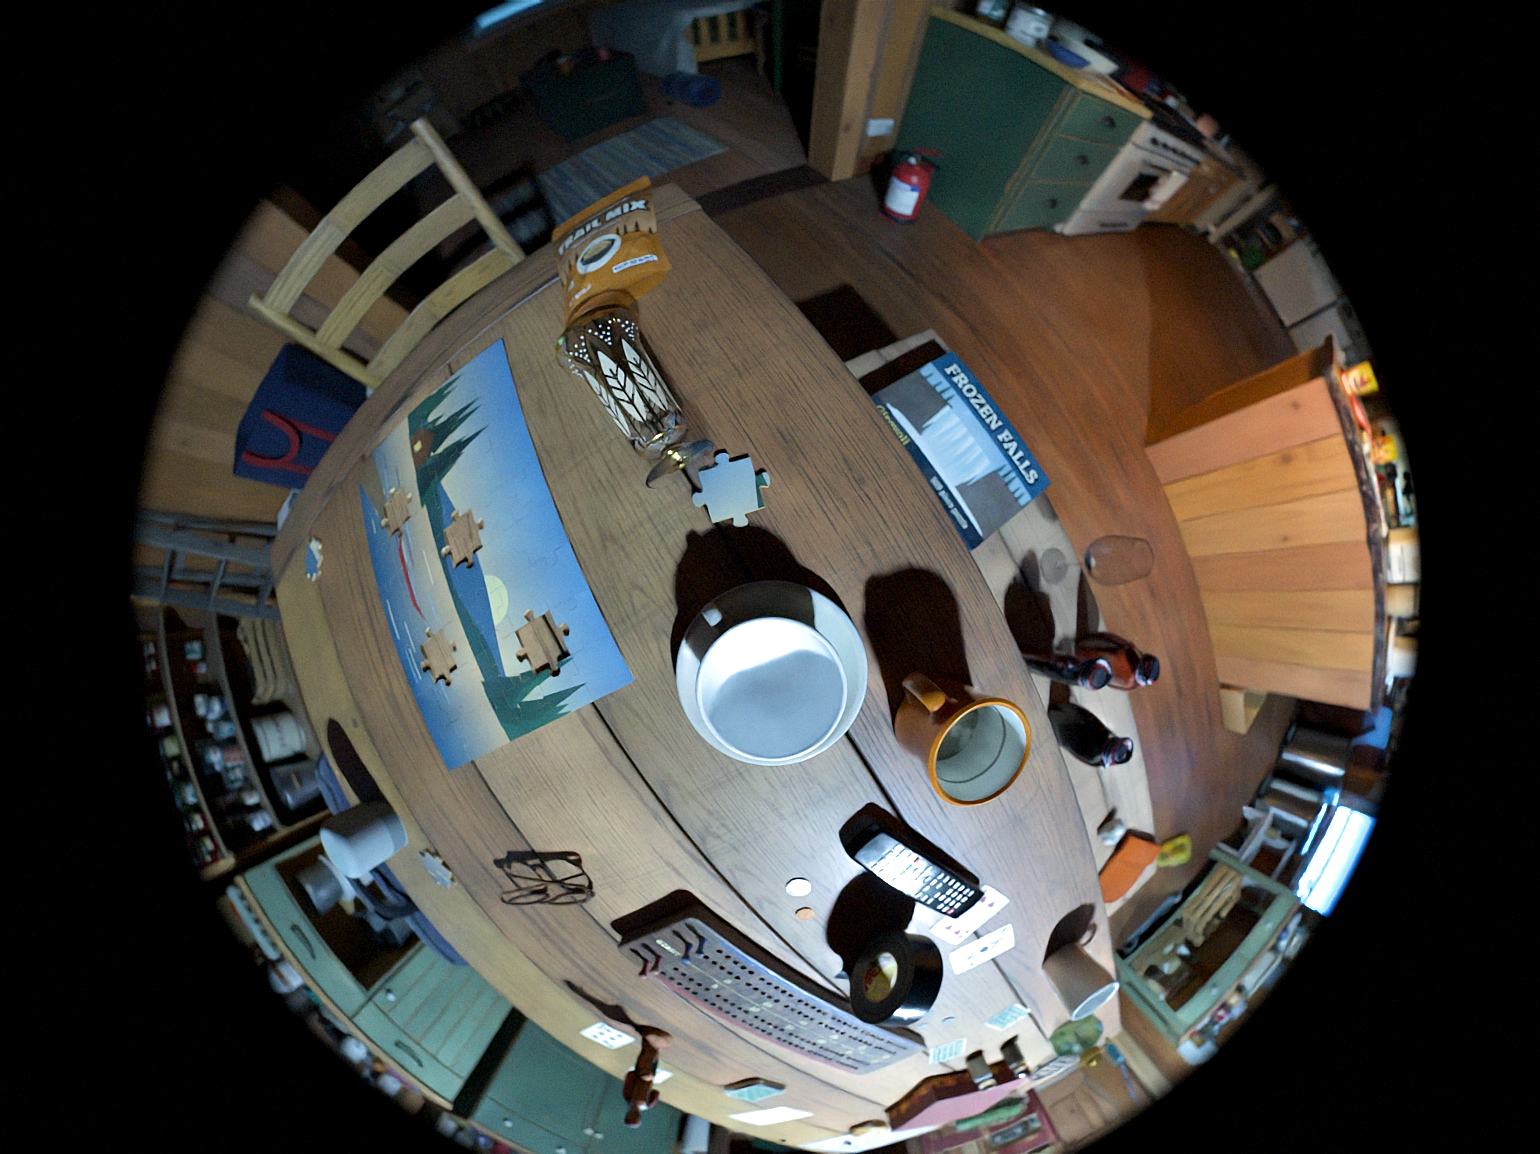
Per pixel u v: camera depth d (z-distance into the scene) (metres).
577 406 0.337
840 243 1.119
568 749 0.330
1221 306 1.152
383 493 0.328
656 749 0.331
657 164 1.121
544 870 0.327
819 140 0.958
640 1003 0.323
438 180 1.132
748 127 1.136
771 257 1.116
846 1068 0.298
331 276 0.398
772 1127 0.312
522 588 0.328
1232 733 1.096
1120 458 1.112
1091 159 0.569
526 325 0.338
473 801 0.328
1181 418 1.066
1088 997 0.217
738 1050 0.322
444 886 0.319
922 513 0.336
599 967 0.324
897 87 0.649
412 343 0.481
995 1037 0.323
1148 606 1.102
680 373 0.337
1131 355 1.123
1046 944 0.328
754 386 0.337
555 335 0.338
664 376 0.337
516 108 1.152
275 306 0.174
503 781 0.329
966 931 0.328
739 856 0.330
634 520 0.335
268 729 0.765
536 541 0.329
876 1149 0.609
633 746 0.331
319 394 0.494
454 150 1.141
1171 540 1.108
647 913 0.327
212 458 0.356
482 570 0.328
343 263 0.400
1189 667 1.100
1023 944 0.328
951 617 0.335
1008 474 0.595
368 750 0.327
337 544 0.332
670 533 0.335
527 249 1.114
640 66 1.158
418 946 0.796
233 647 0.767
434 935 0.391
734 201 1.121
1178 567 1.106
